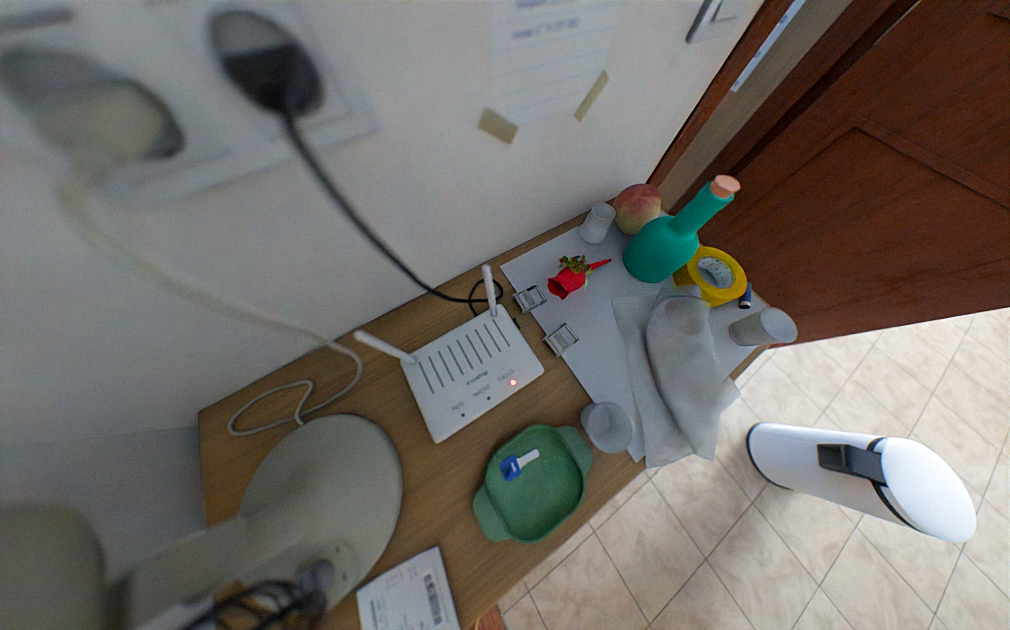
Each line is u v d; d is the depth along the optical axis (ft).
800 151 2.426
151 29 0.264
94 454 0.707
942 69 1.615
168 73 0.294
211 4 0.273
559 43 0.562
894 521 2.023
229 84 0.330
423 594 0.709
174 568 0.381
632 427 0.765
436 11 0.408
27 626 0.231
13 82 0.252
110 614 0.319
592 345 1.061
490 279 0.729
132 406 0.720
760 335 0.953
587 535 2.846
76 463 0.669
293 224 0.570
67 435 0.667
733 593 2.629
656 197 1.156
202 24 0.280
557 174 0.995
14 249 0.349
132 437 0.801
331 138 0.451
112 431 0.753
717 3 0.675
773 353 3.898
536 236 1.327
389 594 0.707
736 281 1.095
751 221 3.113
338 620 0.679
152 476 0.798
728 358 1.048
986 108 1.550
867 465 2.075
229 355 0.785
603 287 1.188
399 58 0.434
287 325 0.436
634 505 2.985
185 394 0.810
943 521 1.848
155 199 0.378
